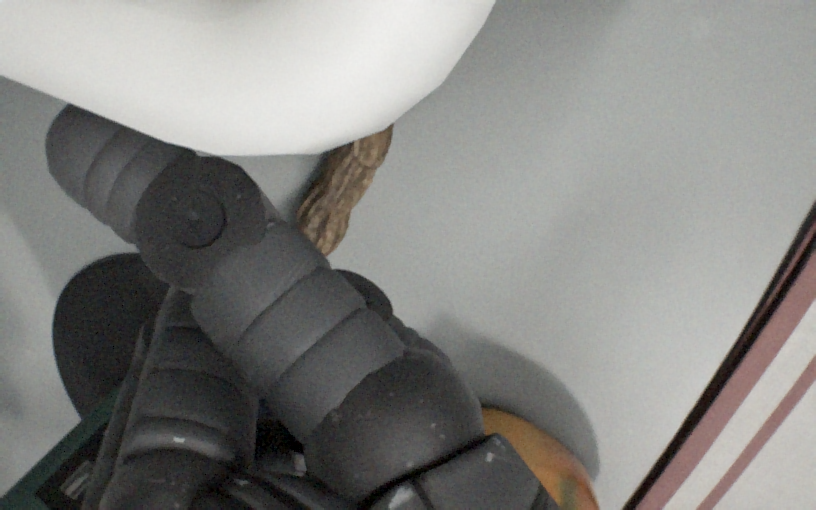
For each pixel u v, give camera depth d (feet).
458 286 0.765
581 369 0.760
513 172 0.690
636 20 0.592
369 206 0.757
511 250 0.727
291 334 0.234
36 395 1.113
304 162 0.759
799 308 0.634
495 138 0.681
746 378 0.685
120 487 0.213
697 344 0.704
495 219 0.718
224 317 0.239
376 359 0.234
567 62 0.628
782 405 0.681
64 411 1.103
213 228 0.241
